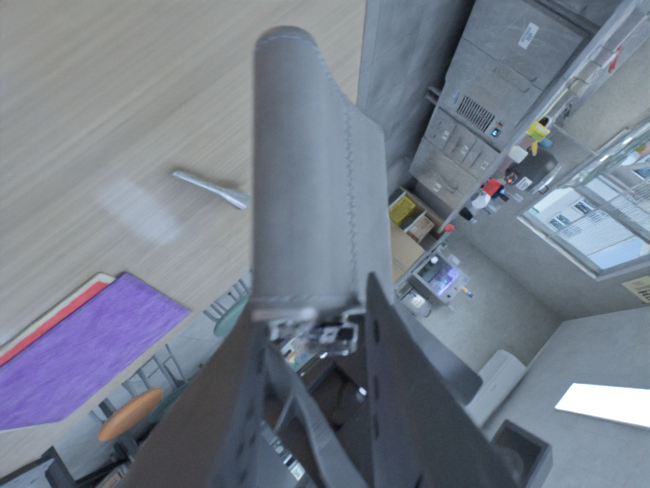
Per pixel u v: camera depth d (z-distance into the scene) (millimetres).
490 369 4307
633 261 3274
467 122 2798
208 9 231
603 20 1728
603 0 1676
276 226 102
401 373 99
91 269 327
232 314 1777
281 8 274
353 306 138
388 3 1699
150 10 206
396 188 4772
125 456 3592
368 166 165
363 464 219
